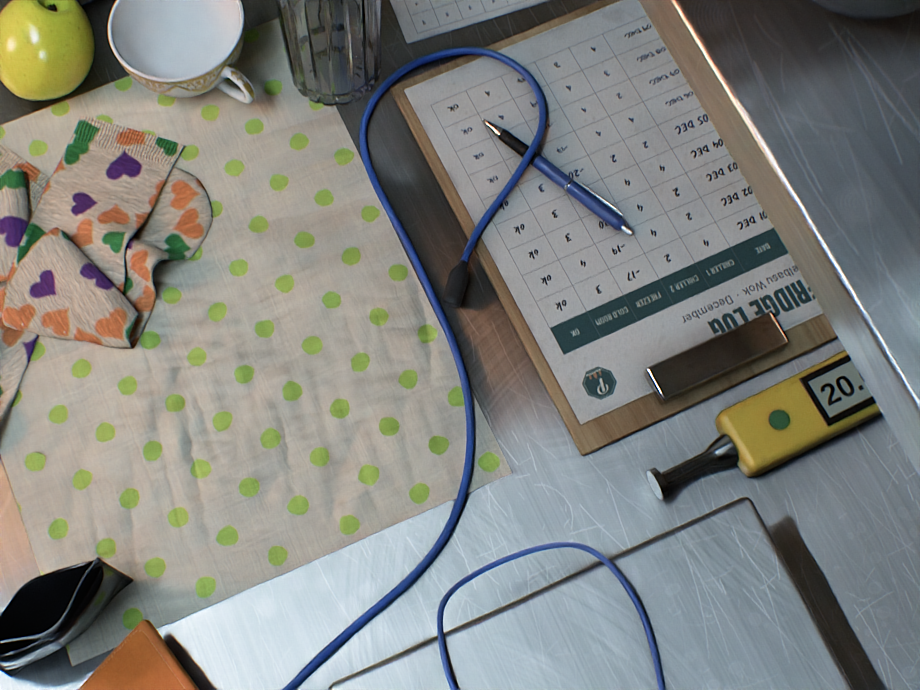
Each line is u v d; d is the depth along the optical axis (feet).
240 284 3.261
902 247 1.576
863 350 1.582
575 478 3.081
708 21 1.689
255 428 3.132
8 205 3.290
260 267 3.276
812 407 3.047
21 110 3.447
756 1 1.699
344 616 2.979
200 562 3.024
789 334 3.180
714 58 1.670
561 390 3.141
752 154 1.659
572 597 2.695
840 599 2.972
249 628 2.973
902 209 1.594
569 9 3.524
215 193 3.349
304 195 3.342
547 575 3.004
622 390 3.134
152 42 3.451
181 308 3.242
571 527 3.041
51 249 3.235
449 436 3.118
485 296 3.242
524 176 3.334
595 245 3.265
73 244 3.245
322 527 3.047
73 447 3.124
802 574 2.993
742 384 3.152
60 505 3.076
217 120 3.422
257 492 3.078
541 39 3.472
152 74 3.422
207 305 3.244
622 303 3.211
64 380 3.183
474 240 3.258
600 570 2.713
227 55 3.259
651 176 3.328
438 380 3.166
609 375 3.148
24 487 3.092
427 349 3.194
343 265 3.274
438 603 2.986
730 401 3.138
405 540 3.037
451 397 3.151
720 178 3.323
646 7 1.792
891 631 2.945
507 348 3.194
